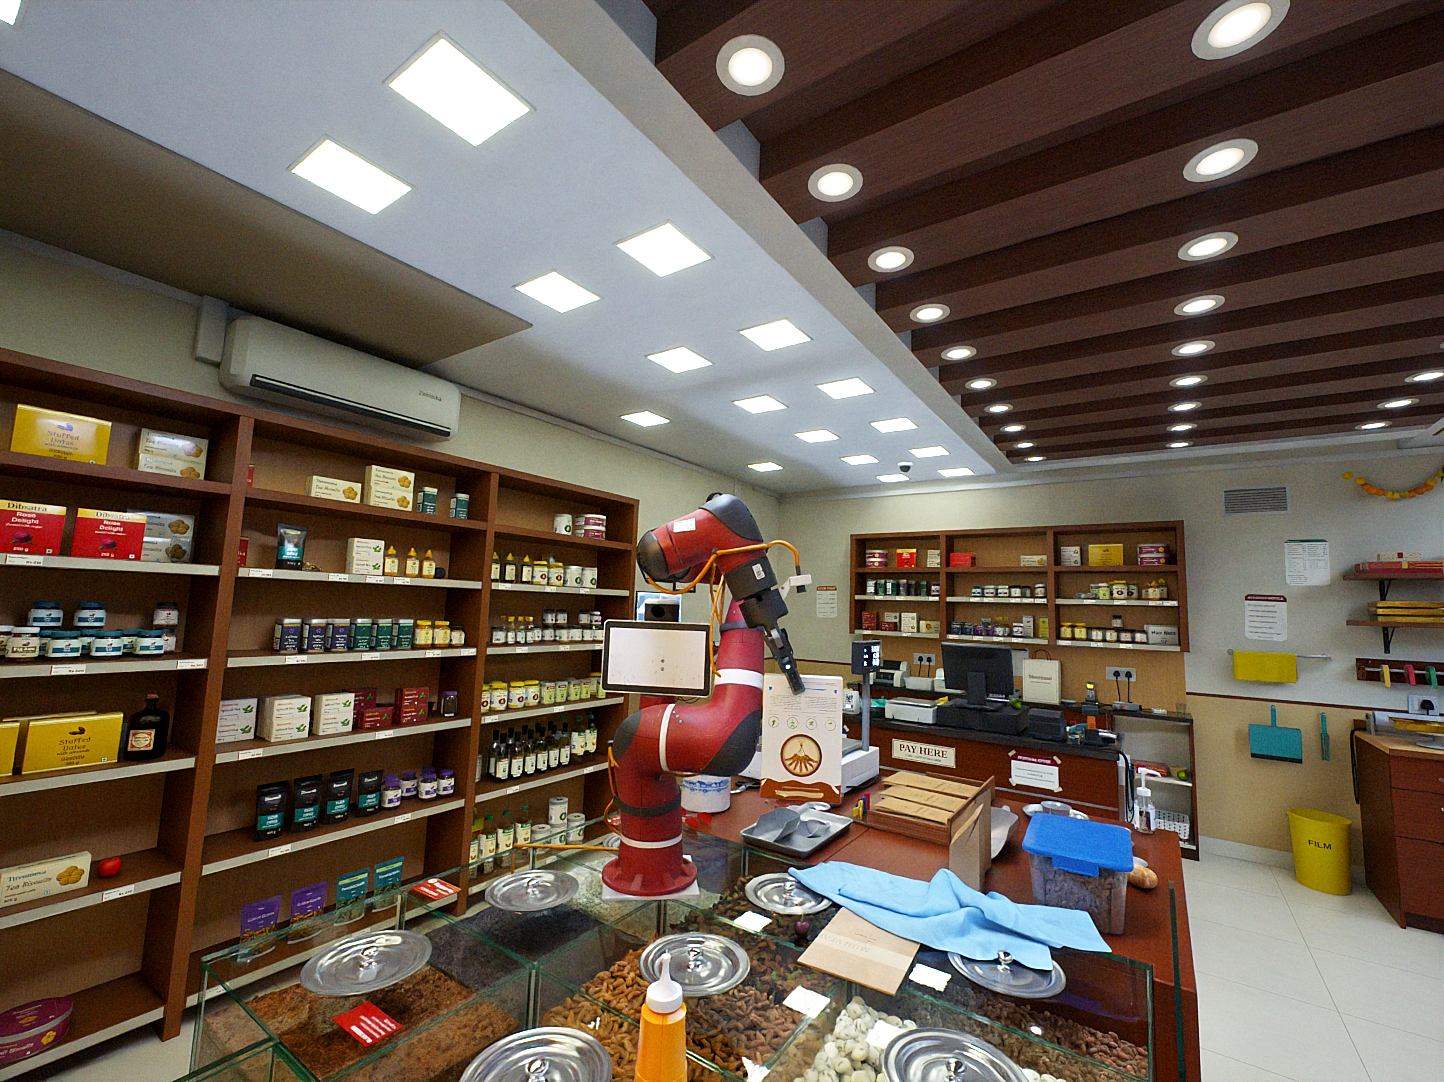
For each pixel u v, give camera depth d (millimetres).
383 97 1459
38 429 1923
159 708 2315
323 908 2733
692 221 1888
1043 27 1173
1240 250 1733
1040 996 986
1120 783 2885
